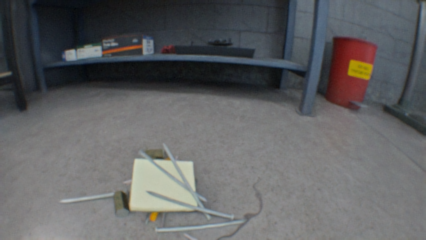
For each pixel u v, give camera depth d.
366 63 0.752
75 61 0.869
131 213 0.253
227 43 0.842
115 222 0.230
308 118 0.697
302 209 0.272
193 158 0.417
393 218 0.208
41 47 1.003
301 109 0.741
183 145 0.469
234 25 1.152
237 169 0.385
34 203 0.212
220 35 1.198
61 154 0.369
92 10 1.230
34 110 0.644
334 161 0.407
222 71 1.307
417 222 0.179
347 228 0.218
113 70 1.448
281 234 0.229
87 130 0.506
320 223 0.239
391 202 0.245
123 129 0.532
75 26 1.314
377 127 0.634
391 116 0.813
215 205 0.288
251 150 0.460
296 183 0.339
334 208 0.264
